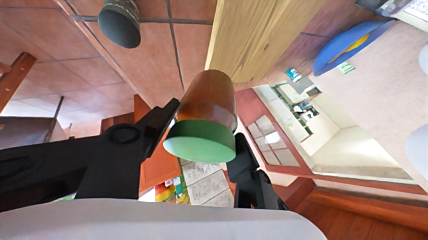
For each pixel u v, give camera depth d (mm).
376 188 755
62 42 610
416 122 283
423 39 241
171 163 959
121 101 1260
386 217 632
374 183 730
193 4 108
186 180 963
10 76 479
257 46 183
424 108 266
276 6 130
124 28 64
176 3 102
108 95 1105
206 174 1024
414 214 529
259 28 151
